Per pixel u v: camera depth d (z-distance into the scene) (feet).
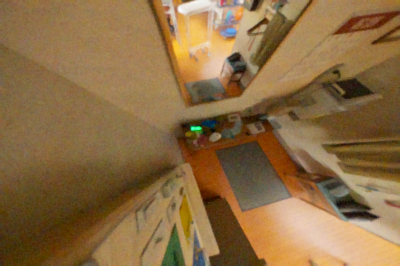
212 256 2.075
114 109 1.442
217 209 3.576
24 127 0.600
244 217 4.282
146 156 1.793
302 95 2.583
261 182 4.763
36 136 0.632
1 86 0.576
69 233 0.474
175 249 1.051
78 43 0.722
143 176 1.500
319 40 1.191
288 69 1.624
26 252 0.405
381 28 1.228
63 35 0.665
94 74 0.972
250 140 5.539
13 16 0.550
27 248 0.432
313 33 1.081
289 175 4.609
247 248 2.072
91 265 0.415
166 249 0.919
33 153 0.595
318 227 4.158
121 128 1.432
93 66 0.898
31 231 0.498
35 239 0.492
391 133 2.317
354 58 1.751
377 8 0.972
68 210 0.644
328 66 1.815
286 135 4.962
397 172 2.008
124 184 1.125
